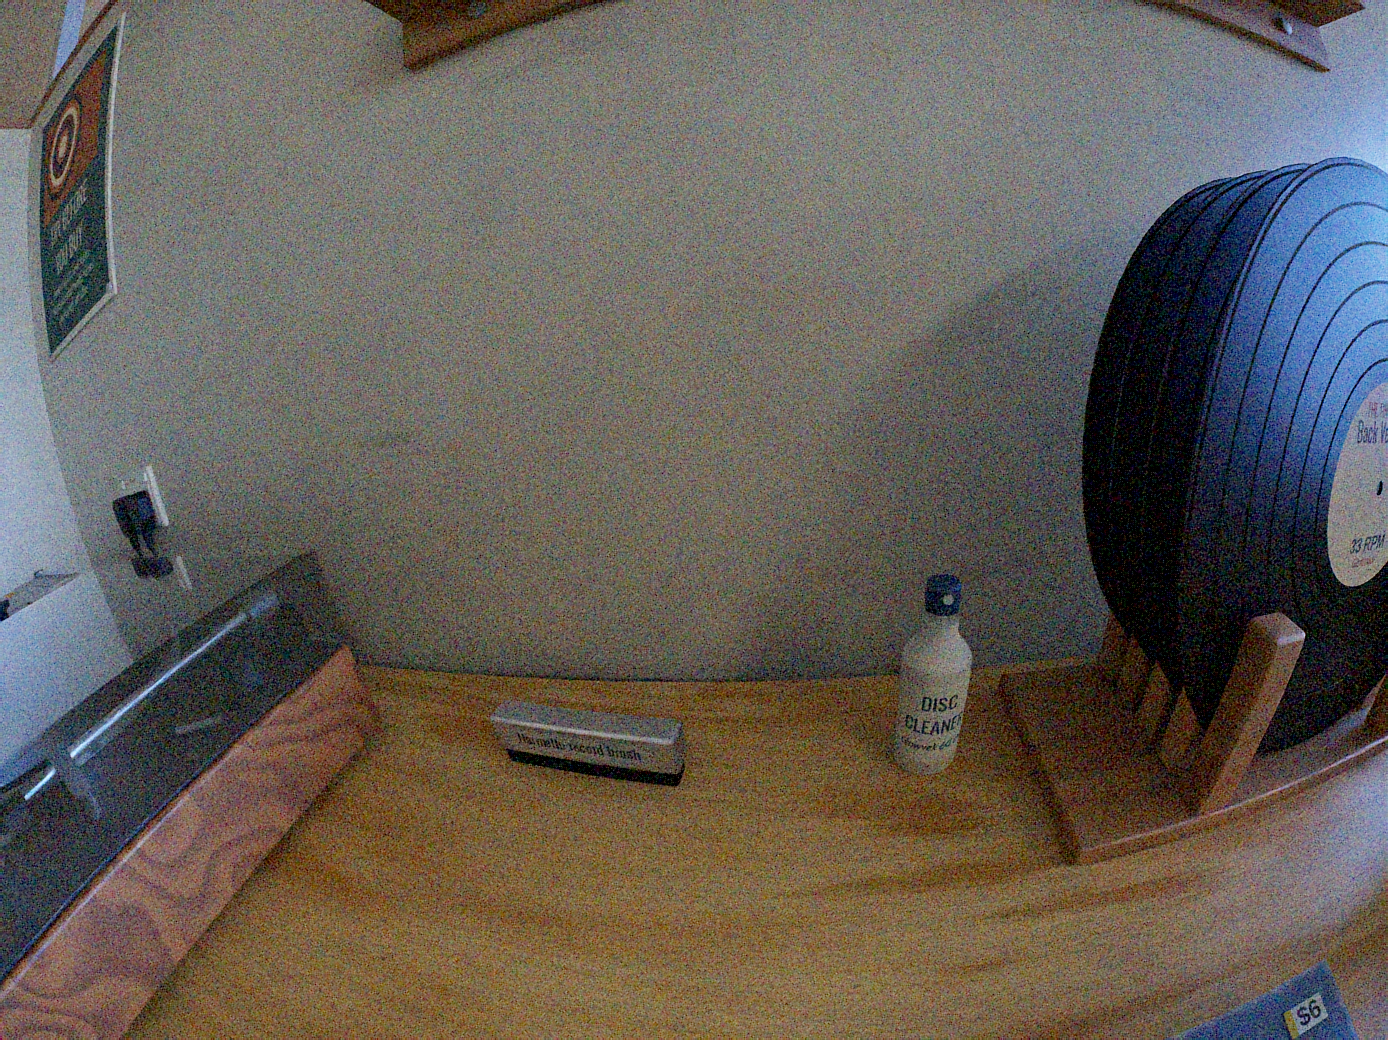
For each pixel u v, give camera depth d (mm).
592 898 214
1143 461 186
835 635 355
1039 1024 113
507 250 303
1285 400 114
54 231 362
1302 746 148
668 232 283
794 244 273
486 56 255
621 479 344
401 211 303
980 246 251
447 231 304
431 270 315
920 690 237
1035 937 149
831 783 263
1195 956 104
